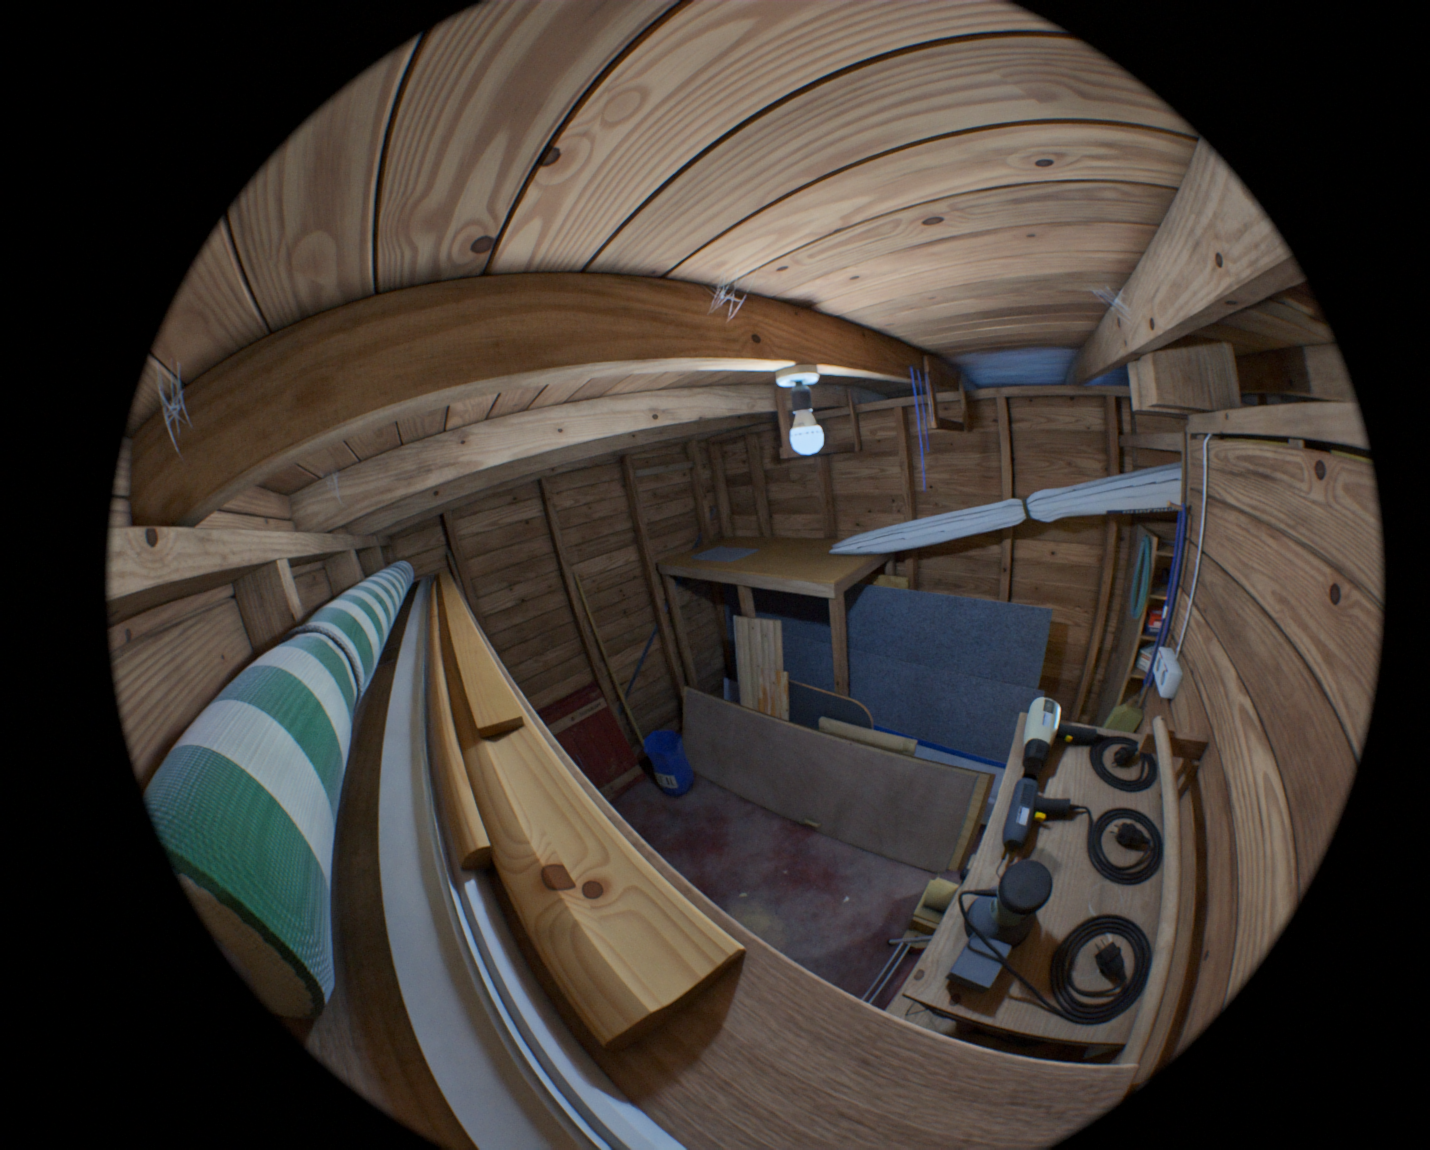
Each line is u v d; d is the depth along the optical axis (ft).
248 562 0.531
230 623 0.521
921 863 4.768
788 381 2.037
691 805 7.117
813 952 3.789
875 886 4.689
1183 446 1.484
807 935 4.091
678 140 0.457
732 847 5.983
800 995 0.227
